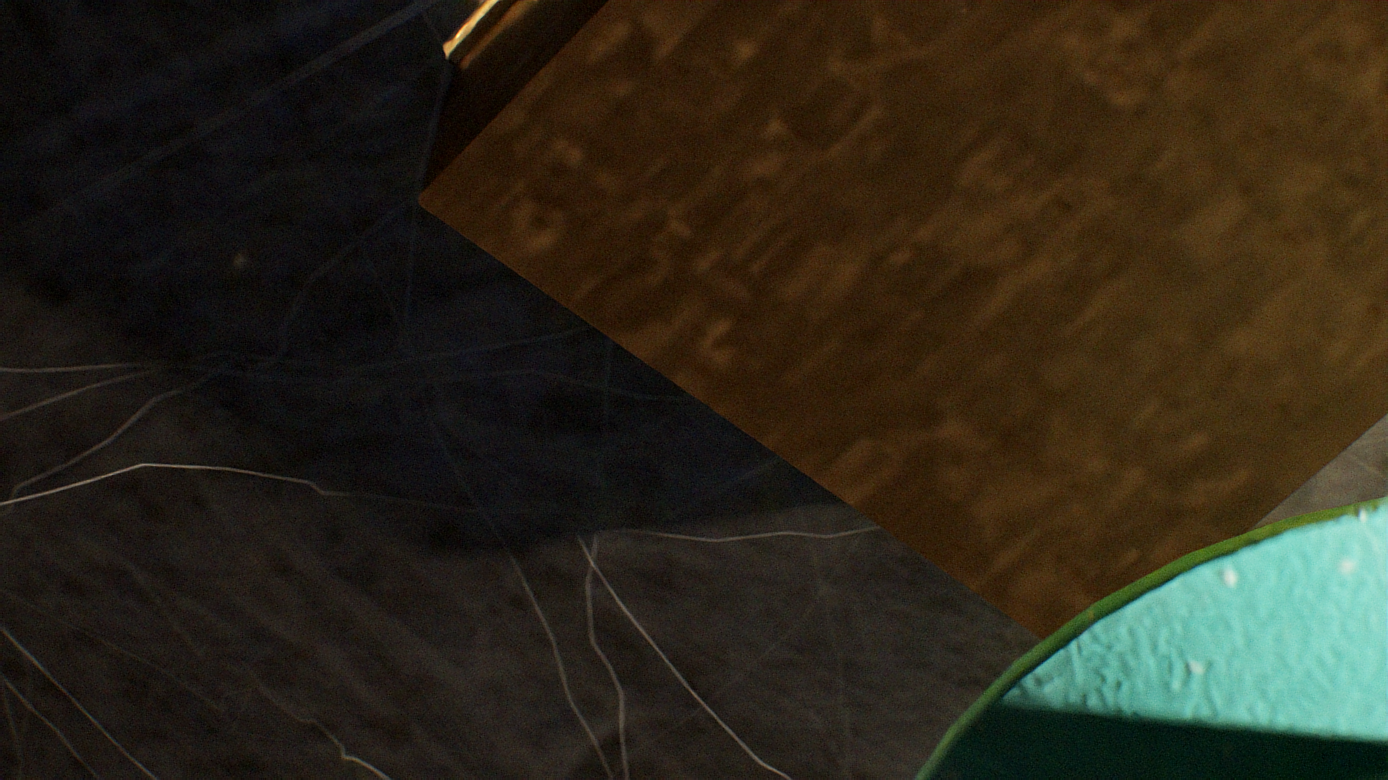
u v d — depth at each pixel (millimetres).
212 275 226
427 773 247
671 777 245
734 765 244
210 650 242
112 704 245
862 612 236
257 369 229
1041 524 209
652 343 204
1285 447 204
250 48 217
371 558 237
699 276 201
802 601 236
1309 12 189
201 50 217
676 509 233
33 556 239
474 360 228
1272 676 106
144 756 248
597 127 196
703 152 197
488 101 199
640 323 203
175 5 215
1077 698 107
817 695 240
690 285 201
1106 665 107
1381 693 105
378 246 224
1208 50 191
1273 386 202
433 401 230
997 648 237
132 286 227
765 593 236
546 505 233
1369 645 105
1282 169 195
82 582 240
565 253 201
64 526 237
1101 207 197
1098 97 193
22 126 221
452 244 223
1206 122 193
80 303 228
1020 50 192
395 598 239
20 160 222
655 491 232
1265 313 200
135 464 234
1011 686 108
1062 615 212
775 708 241
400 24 215
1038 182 196
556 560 236
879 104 194
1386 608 105
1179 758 106
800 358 204
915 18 191
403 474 233
